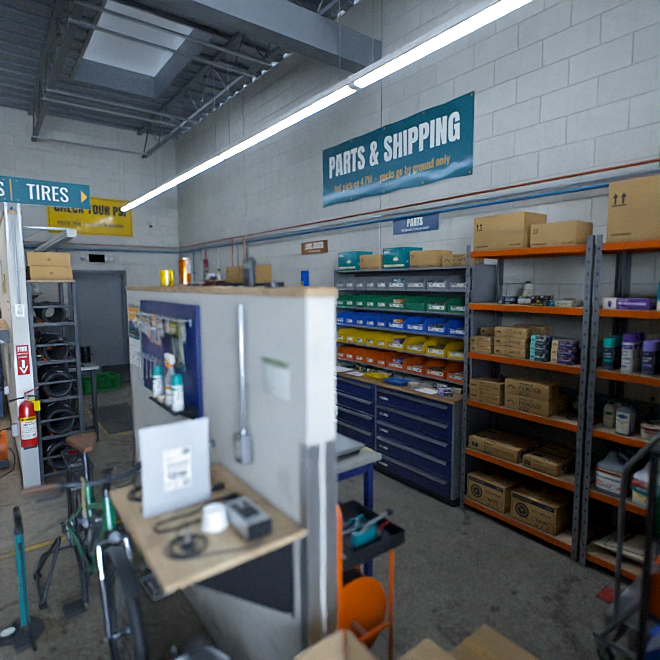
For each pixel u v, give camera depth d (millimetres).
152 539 1505
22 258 3921
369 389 4413
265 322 1698
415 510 3675
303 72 5838
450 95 4078
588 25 3141
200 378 2235
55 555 2709
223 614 2218
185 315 2315
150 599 2656
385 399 4242
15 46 5844
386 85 4694
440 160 4200
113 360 9382
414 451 3954
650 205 2545
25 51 5970
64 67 6435
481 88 3827
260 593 1579
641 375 2637
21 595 2370
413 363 4365
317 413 1536
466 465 3772
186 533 1452
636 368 2734
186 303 2353
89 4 4037
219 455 2132
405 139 4518
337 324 5100
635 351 2723
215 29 5544
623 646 2298
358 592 1986
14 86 7063
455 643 2322
